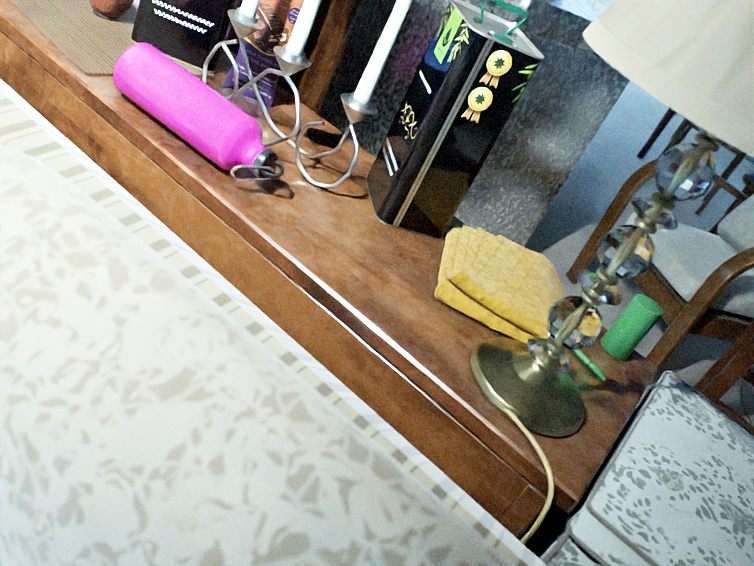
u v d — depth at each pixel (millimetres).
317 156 978
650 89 508
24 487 425
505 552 580
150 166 870
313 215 878
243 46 966
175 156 850
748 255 2289
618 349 907
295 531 384
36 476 420
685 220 4397
